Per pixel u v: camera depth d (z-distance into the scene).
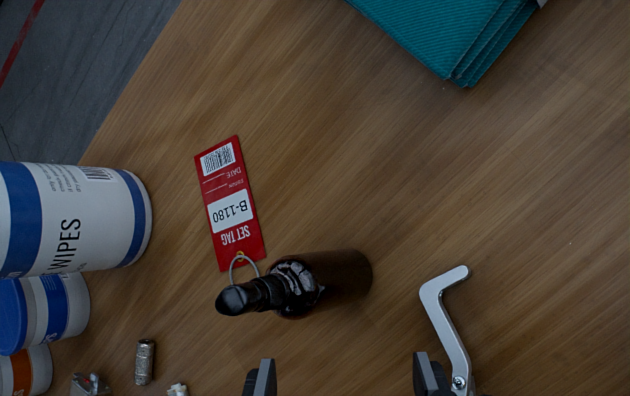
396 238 0.404
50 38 2.224
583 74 0.332
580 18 0.332
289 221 0.458
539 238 0.347
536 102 0.349
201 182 0.512
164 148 0.544
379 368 0.410
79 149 2.077
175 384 0.522
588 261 0.330
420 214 0.393
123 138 0.582
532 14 0.349
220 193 0.499
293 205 0.455
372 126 0.415
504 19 0.319
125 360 0.579
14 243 0.420
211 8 0.511
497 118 0.363
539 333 0.346
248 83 0.484
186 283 0.525
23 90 2.344
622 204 0.319
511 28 0.347
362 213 0.420
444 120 0.384
